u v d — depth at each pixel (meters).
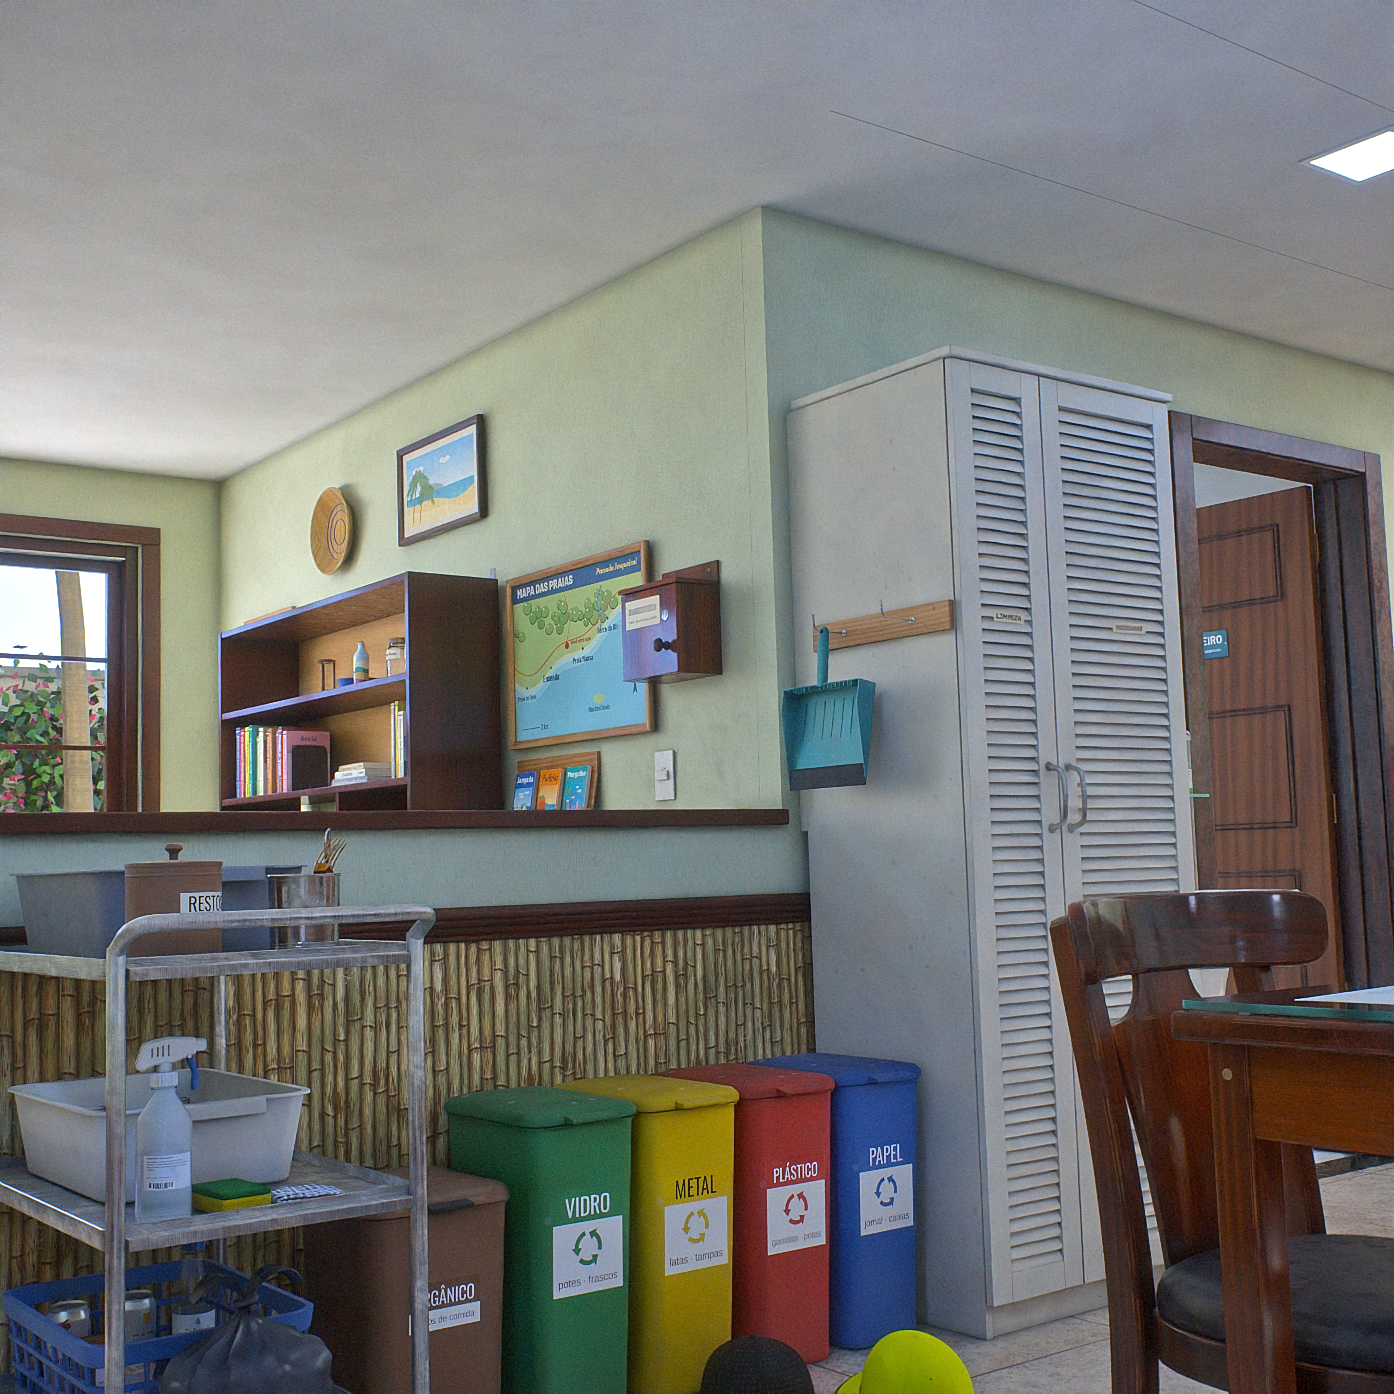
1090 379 3.756
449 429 5.027
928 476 3.546
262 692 5.722
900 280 4.193
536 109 3.410
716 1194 3.107
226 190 3.766
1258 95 3.444
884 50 3.206
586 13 3.034
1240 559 5.604
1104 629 3.738
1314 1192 2.022
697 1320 3.065
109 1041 2.130
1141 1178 3.623
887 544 3.637
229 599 6.403
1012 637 3.550
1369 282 4.604
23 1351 2.664
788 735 3.746
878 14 3.069
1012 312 4.429
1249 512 5.585
